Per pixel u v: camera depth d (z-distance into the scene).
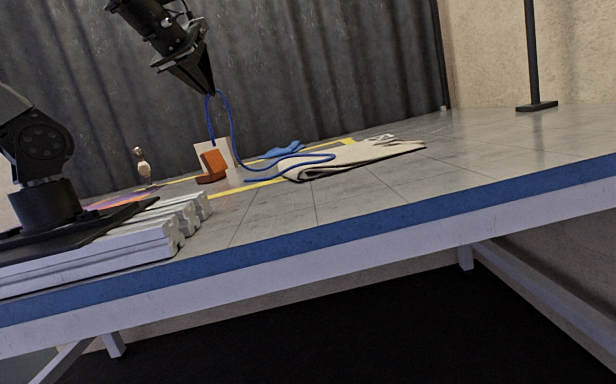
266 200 0.488
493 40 0.931
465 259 1.292
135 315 0.350
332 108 1.193
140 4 0.466
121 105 1.152
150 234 0.332
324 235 0.330
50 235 0.369
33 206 0.367
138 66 1.115
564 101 0.735
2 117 0.347
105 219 0.369
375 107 1.218
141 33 0.499
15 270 0.332
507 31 0.864
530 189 0.332
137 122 1.174
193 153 1.214
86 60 1.125
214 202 0.567
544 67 0.769
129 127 1.171
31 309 0.331
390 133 0.911
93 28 1.091
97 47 1.102
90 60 1.125
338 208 0.366
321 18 1.128
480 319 1.060
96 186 1.211
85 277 0.339
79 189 1.232
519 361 0.879
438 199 0.328
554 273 0.913
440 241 0.350
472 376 0.869
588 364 0.824
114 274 0.333
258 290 0.351
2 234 0.392
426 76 1.186
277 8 1.114
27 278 0.340
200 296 0.349
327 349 1.095
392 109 1.215
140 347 1.369
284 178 0.628
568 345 0.890
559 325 0.947
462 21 1.064
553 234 0.878
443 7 1.162
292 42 1.127
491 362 0.896
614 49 0.595
